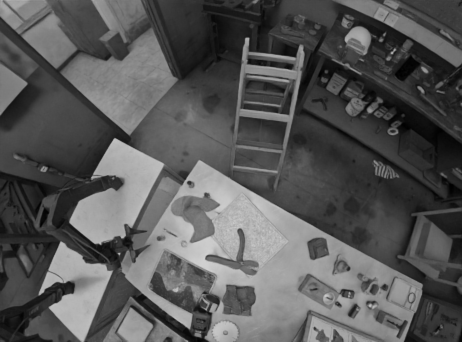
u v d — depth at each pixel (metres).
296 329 0.548
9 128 0.688
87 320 0.522
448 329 0.870
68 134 1.114
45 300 0.390
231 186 0.776
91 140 1.358
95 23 1.906
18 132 0.748
